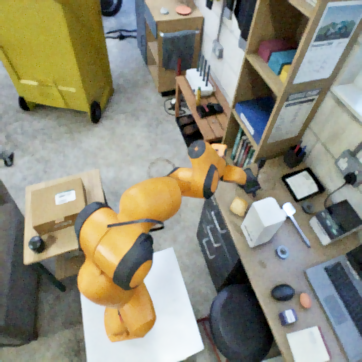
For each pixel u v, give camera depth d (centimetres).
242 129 158.7
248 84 147.6
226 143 182.7
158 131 256.1
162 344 103.9
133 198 56.6
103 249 53.3
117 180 219.5
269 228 102.2
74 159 229.2
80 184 136.3
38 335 151.5
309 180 137.2
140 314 75.4
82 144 239.8
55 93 228.9
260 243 114.7
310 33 91.3
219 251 143.6
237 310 120.4
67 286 168.6
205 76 225.7
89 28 210.0
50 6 173.5
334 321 97.3
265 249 114.6
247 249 114.0
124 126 256.9
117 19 386.3
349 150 116.7
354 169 112.7
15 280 126.8
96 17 218.6
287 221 123.4
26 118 254.4
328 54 102.0
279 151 147.2
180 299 114.2
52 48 198.4
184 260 184.2
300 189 133.9
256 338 114.2
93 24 215.8
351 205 122.6
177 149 244.2
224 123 204.3
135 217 56.4
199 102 211.6
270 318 98.4
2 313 108.9
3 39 199.8
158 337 105.2
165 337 105.4
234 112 156.0
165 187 62.9
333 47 100.1
